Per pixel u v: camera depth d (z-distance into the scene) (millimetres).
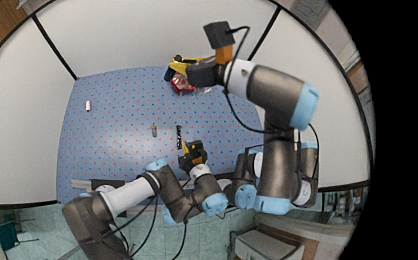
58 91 614
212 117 692
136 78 776
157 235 1141
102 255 129
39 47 358
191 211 264
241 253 795
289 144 129
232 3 327
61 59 564
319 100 235
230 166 609
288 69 377
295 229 493
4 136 244
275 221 793
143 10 411
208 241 1101
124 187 243
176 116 692
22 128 353
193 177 335
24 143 364
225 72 164
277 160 134
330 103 178
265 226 912
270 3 236
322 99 218
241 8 339
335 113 159
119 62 737
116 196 217
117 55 677
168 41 612
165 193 287
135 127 672
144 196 253
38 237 952
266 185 135
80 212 152
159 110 702
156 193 260
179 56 296
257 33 458
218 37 135
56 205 1181
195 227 1167
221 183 497
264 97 122
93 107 713
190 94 737
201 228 1160
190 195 287
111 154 628
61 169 594
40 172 454
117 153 630
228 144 645
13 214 891
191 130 668
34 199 367
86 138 653
